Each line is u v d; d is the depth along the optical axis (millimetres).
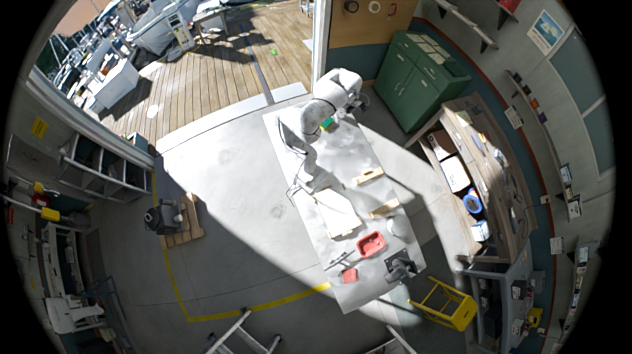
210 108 2133
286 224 1678
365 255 891
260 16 3044
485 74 971
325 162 1085
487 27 669
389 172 1851
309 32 2724
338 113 711
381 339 1268
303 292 1468
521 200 887
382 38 1462
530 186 810
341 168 1074
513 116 849
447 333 1193
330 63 1662
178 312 1304
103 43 1790
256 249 1595
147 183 1784
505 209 870
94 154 990
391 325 1320
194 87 2282
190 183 1794
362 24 1248
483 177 987
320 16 1096
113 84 1996
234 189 1781
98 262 1331
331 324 1355
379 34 1402
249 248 1596
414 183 1812
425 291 1424
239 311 1379
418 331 1261
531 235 791
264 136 1977
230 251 1580
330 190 996
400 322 1324
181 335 1197
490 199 964
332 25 1199
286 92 2186
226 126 2026
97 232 1492
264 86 2227
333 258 910
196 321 1293
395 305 1397
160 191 1755
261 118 2057
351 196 1020
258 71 2335
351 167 1076
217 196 1754
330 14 1101
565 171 357
